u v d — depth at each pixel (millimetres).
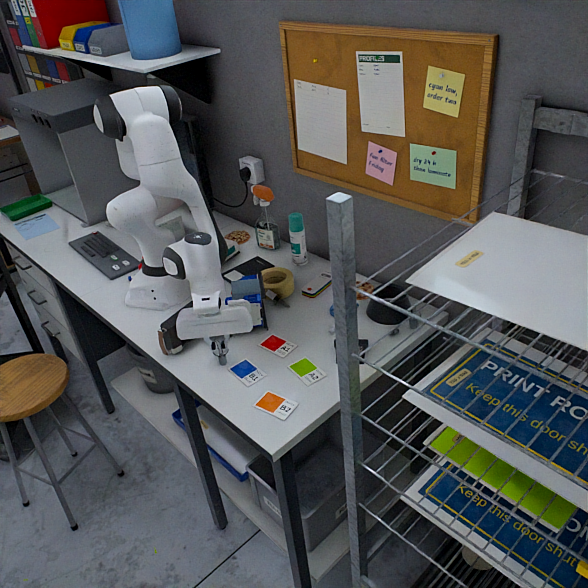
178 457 2439
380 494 1984
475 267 925
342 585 1910
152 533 2143
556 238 975
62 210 2535
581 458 950
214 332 1483
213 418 2347
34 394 1940
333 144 1674
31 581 2028
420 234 1601
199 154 1950
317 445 2161
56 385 1968
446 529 1184
